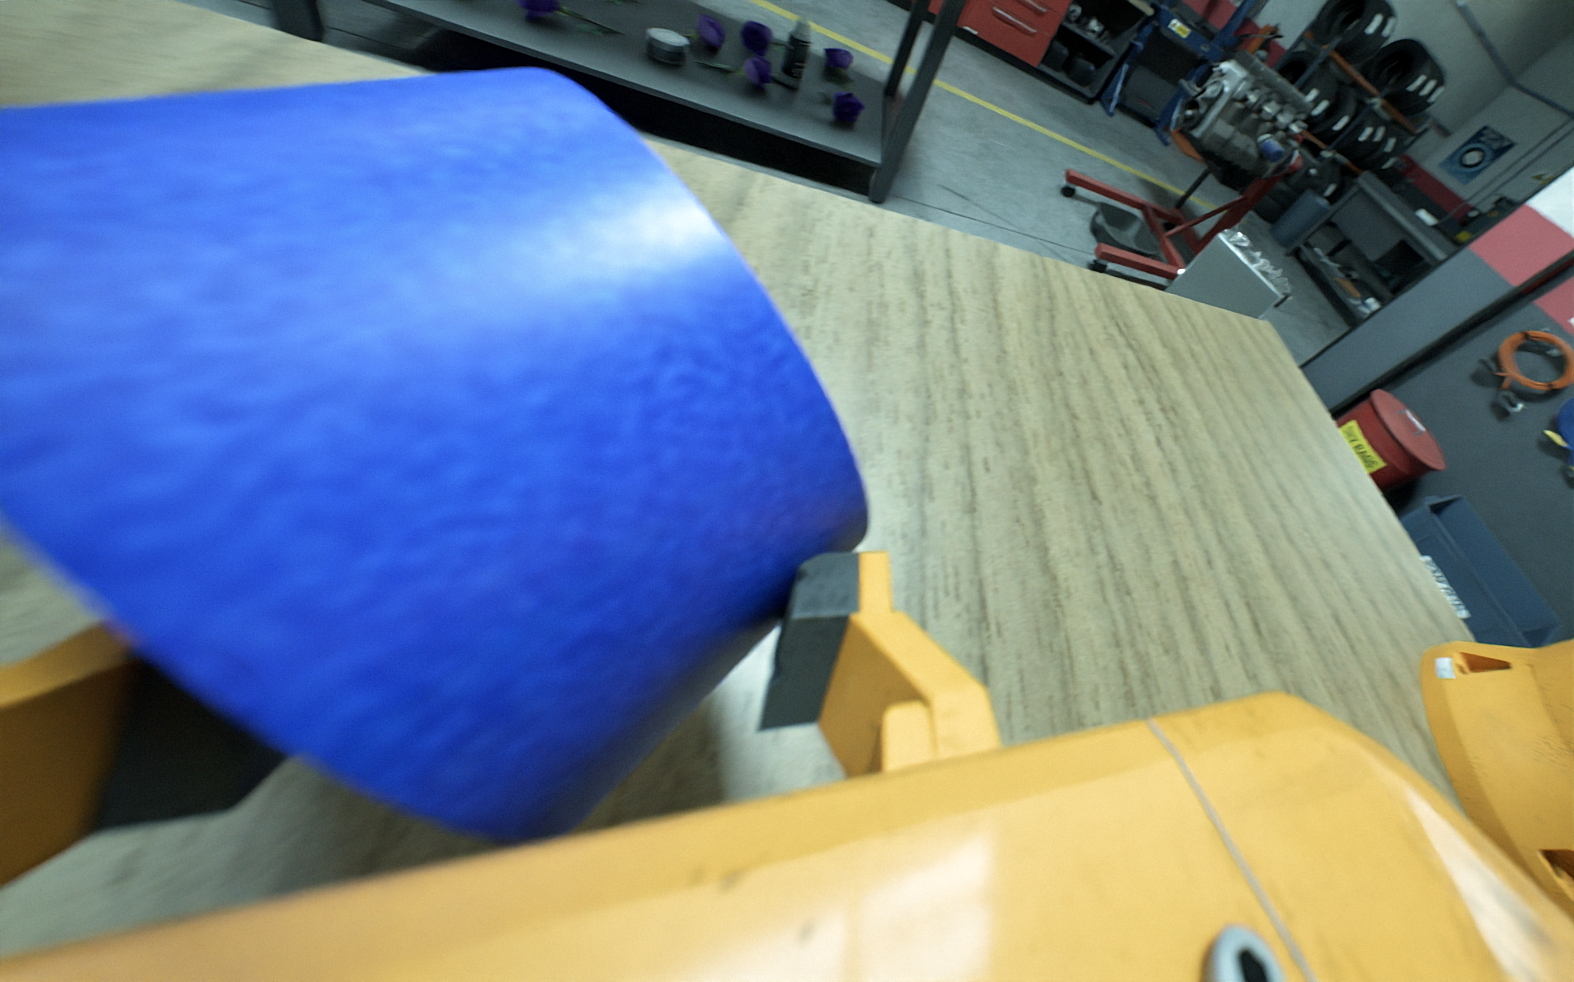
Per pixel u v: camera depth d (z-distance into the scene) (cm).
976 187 218.4
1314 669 31.1
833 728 7.0
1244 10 416.1
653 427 5.8
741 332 6.7
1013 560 25.2
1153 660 25.6
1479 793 29.8
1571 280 171.7
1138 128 456.3
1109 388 38.9
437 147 5.7
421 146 5.6
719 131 154.1
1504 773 29.5
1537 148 588.7
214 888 10.6
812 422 7.4
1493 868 5.0
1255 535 36.6
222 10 99.7
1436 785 30.2
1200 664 27.0
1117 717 22.8
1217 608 30.2
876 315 31.0
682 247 6.5
